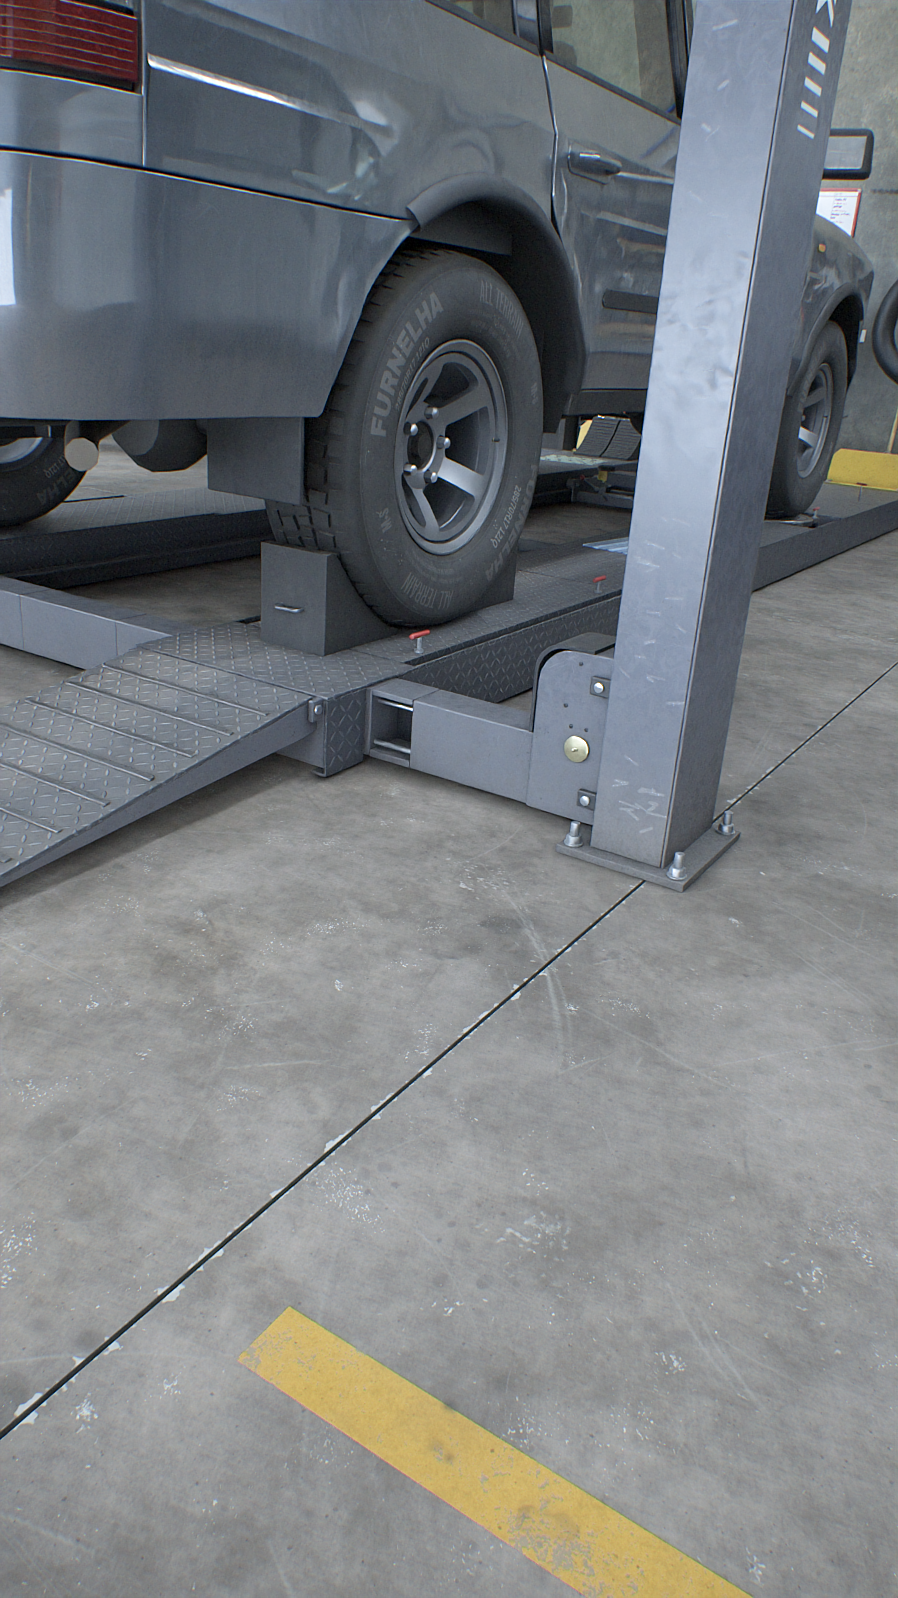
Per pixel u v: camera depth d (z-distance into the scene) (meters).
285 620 2.400
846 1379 0.983
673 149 3.009
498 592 2.930
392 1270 1.062
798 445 4.996
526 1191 1.173
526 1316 1.023
